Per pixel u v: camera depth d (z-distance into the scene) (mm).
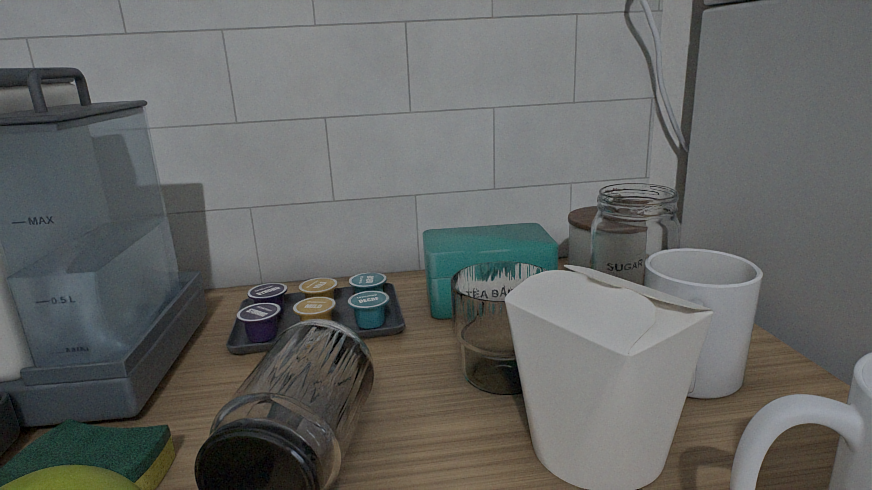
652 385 310
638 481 338
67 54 588
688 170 669
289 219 672
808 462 356
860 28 425
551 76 658
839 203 457
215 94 618
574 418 329
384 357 508
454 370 481
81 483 235
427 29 625
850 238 449
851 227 448
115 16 583
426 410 428
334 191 669
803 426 389
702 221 649
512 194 697
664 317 319
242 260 681
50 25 578
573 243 611
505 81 653
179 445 403
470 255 551
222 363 512
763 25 525
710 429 391
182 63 604
